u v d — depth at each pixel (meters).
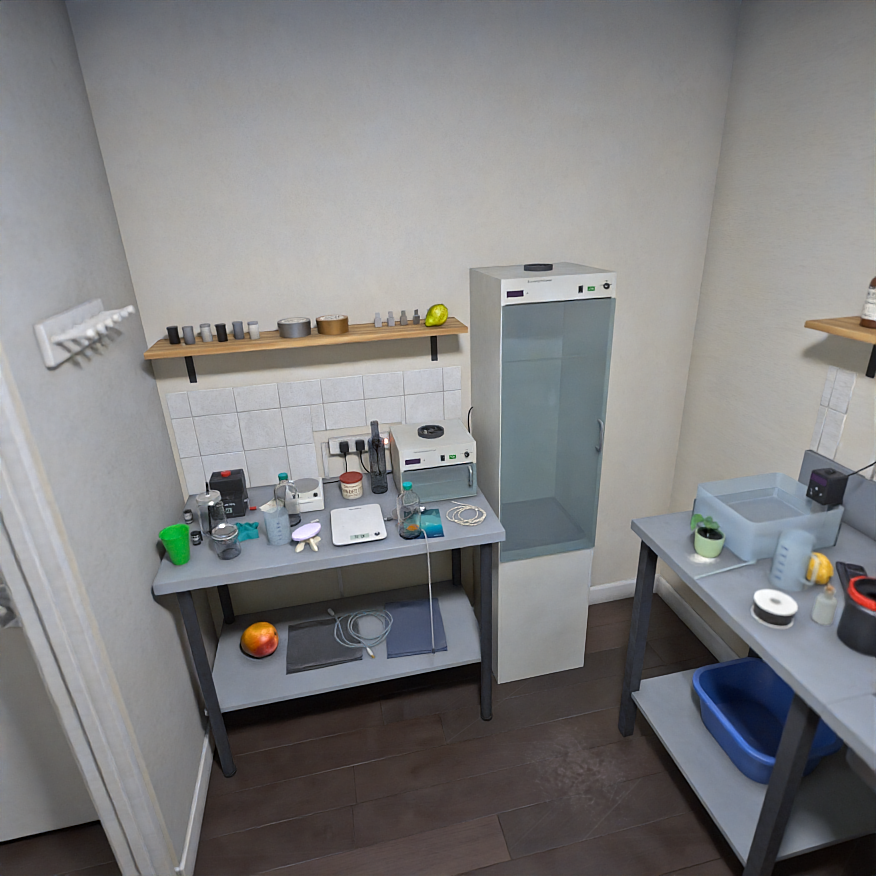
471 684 2.286
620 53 1.840
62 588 1.152
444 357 2.098
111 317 1.336
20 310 1.093
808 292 1.737
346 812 1.821
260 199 1.771
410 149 1.811
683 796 1.830
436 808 1.823
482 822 1.776
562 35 1.784
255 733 2.108
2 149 1.096
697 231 2.130
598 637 2.505
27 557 1.100
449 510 1.900
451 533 1.775
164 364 1.892
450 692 2.252
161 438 1.893
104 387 1.460
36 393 1.117
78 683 1.229
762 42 1.798
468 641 2.100
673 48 1.870
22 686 1.546
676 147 1.994
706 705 1.773
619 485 2.497
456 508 1.919
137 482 1.619
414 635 2.131
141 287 1.791
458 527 1.806
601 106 1.889
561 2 1.749
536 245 2.016
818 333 1.718
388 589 2.435
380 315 1.988
